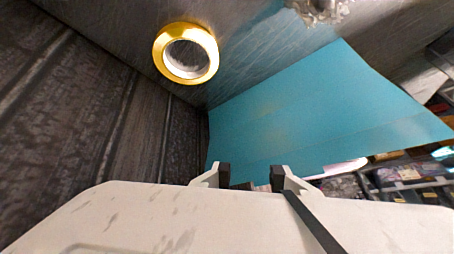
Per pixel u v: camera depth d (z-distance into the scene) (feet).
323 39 0.858
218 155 1.023
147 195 0.265
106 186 0.290
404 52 0.994
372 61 1.034
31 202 0.455
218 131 1.181
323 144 0.640
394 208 0.229
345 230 0.197
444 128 0.456
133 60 0.858
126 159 0.732
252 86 1.132
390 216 0.215
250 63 0.952
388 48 0.954
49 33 0.656
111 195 0.266
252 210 0.230
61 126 0.576
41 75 0.582
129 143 0.773
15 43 0.554
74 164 0.568
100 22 0.682
